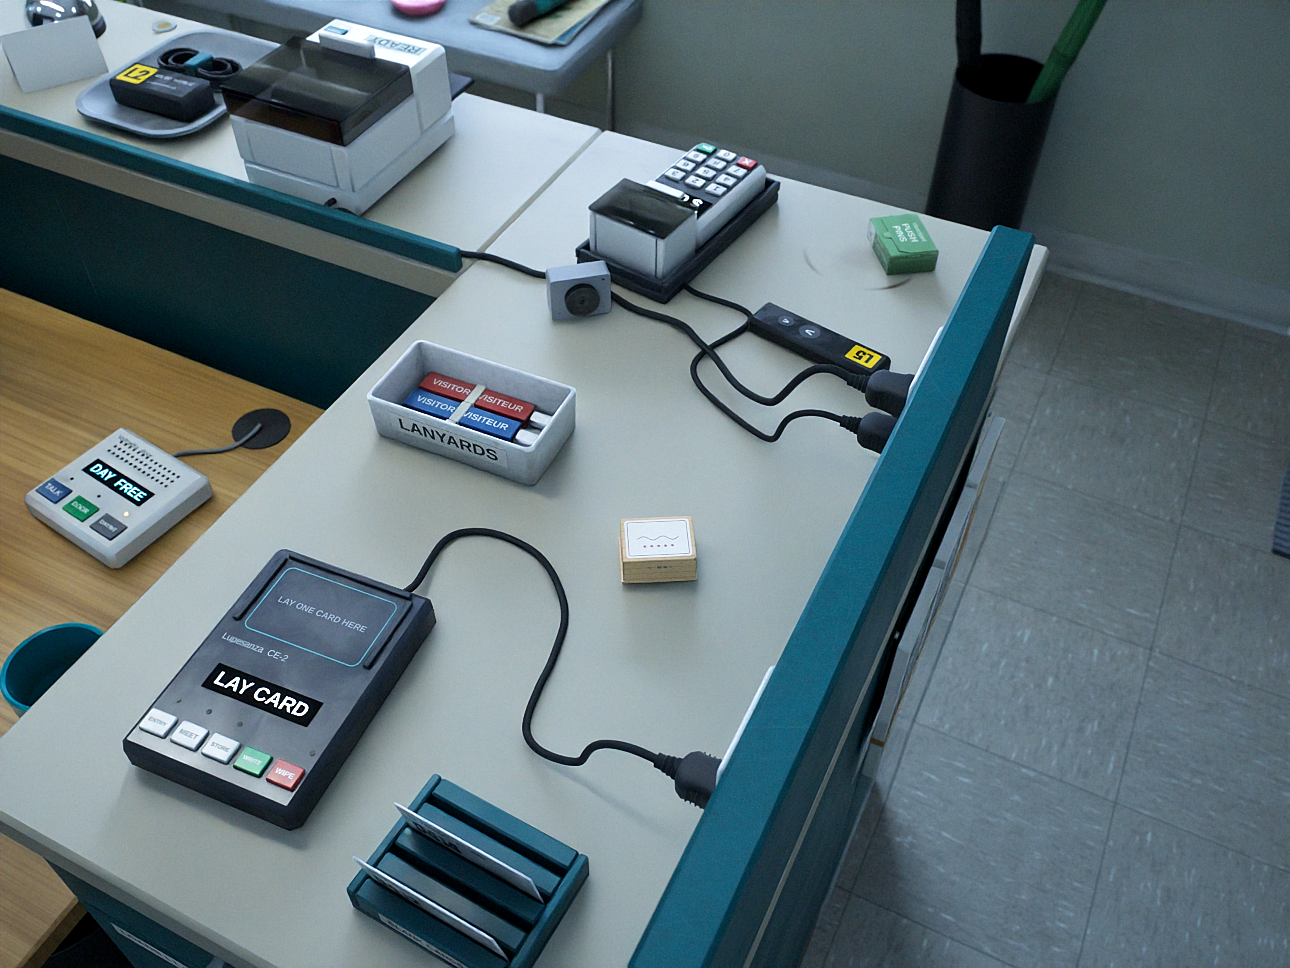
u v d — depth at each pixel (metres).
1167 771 1.746
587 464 0.861
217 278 1.206
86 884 0.765
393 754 0.694
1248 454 2.207
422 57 1.088
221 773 0.656
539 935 0.599
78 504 1.083
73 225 1.263
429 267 1.031
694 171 1.058
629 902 0.632
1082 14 2.081
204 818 0.665
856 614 0.581
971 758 1.759
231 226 1.120
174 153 1.154
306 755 0.664
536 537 0.812
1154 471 2.176
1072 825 1.685
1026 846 1.663
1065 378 2.355
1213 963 1.550
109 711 0.714
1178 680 1.857
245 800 0.650
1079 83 2.314
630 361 0.941
